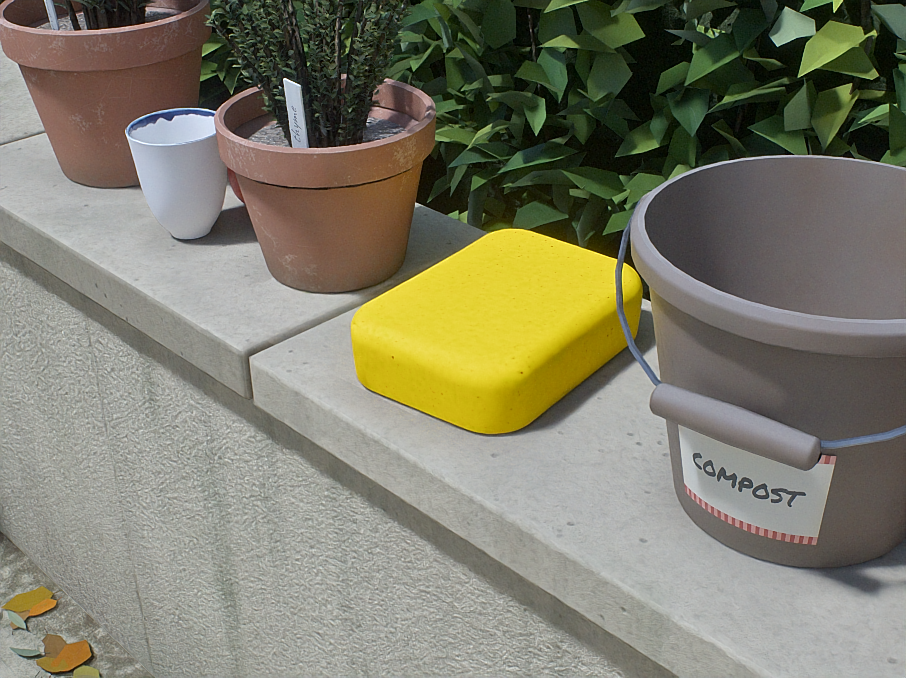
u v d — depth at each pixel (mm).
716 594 656
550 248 900
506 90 1252
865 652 619
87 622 1433
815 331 562
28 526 1486
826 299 751
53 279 1153
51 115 1092
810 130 1108
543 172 1227
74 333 1164
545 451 769
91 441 1235
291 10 949
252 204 923
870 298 738
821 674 606
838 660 614
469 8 1171
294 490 962
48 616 1448
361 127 924
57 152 1129
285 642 1077
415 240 1026
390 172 887
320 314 924
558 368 794
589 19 1153
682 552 686
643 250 630
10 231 1106
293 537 993
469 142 1268
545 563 709
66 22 1143
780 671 609
